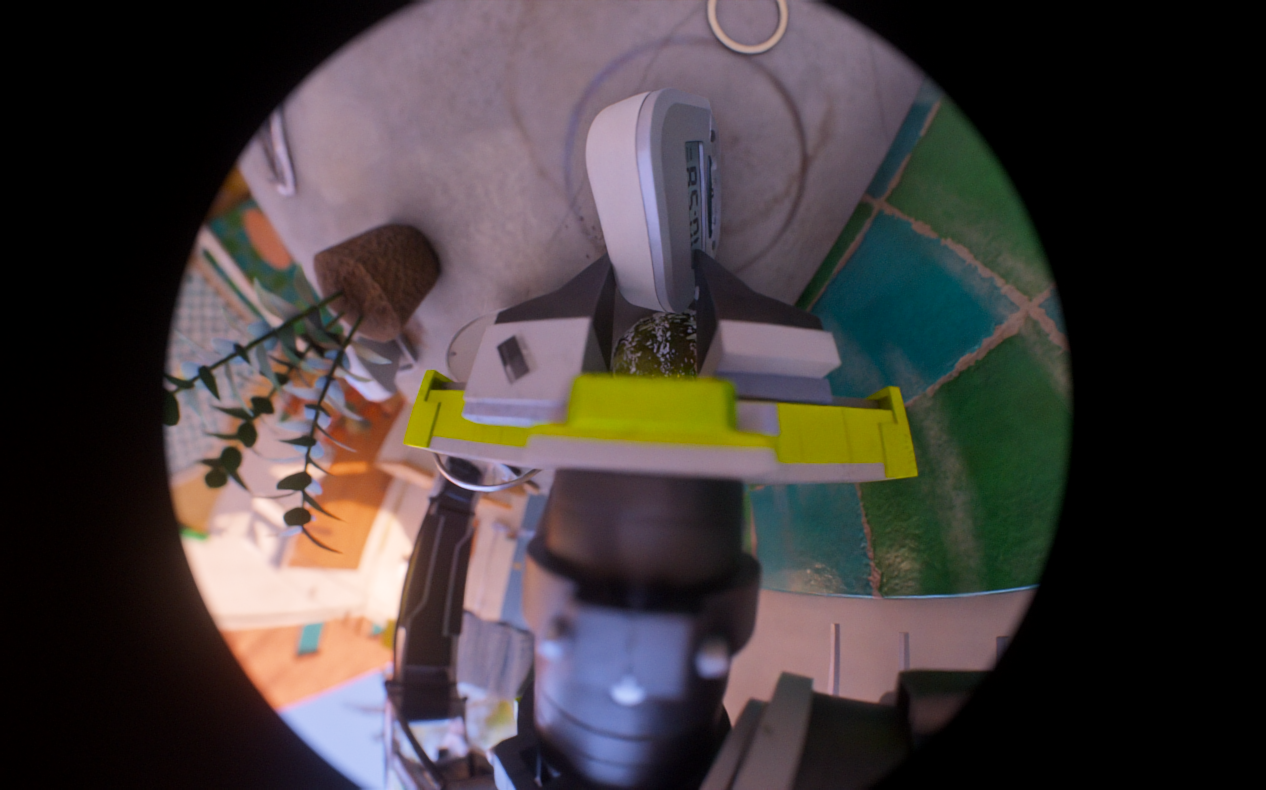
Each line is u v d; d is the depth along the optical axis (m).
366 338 0.197
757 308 0.066
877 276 0.084
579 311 0.073
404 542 2.107
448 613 0.183
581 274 0.088
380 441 2.032
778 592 0.130
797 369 0.062
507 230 0.142
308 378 1.053
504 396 0.063
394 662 0.112
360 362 0.183
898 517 0.065
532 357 0.066
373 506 1.932
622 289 0.102
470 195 0.119
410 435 0.074
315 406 0.088
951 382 0.050
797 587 0.109
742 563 0.052
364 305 0.113
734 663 0.141
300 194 0.085
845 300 0.108
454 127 0.081
